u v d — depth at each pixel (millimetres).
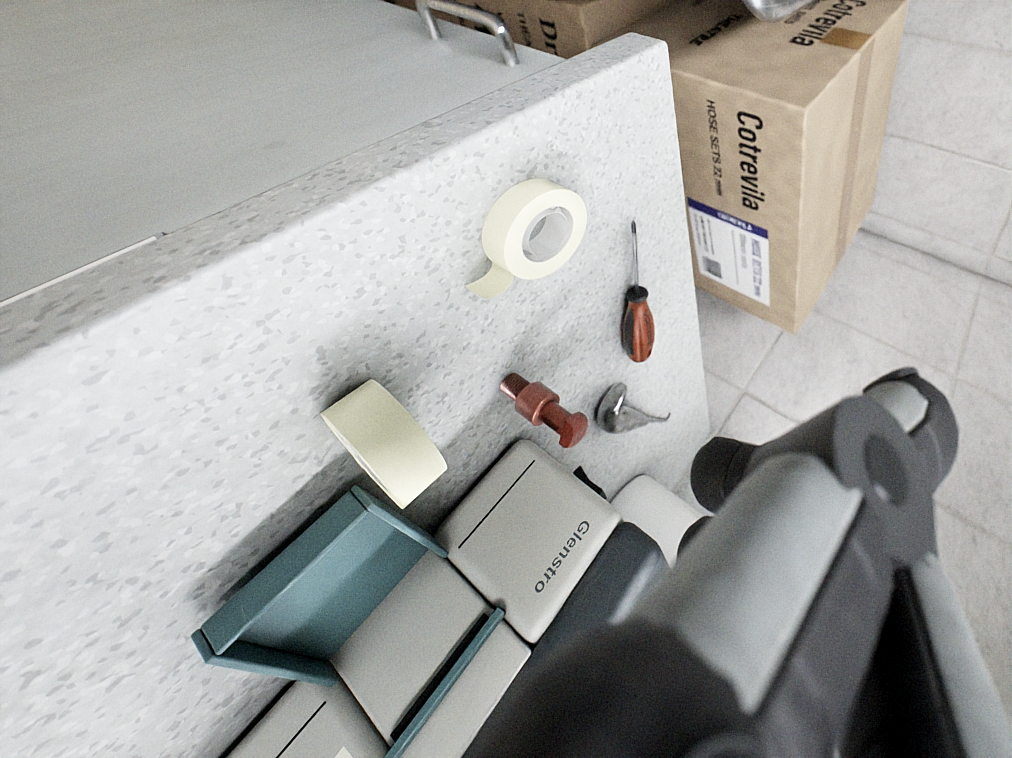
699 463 171
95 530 159
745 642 59
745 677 56
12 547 144
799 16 637
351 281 205
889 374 134
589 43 577
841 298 927
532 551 272
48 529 150
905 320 889
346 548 227
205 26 448
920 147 901
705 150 576
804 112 463
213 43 417
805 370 804
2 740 155
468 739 219
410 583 262
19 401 137
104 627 169
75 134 298
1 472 138
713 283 763
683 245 450
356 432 191
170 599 183
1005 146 817
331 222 191
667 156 382
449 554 272
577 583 264
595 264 345
